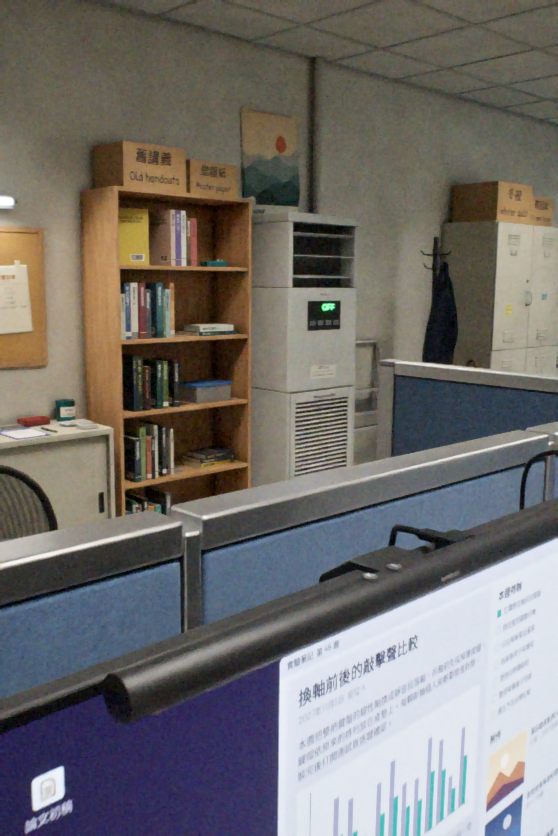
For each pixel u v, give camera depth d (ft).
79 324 12.783
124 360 12.698
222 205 14.028
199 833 1.390
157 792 1.312
